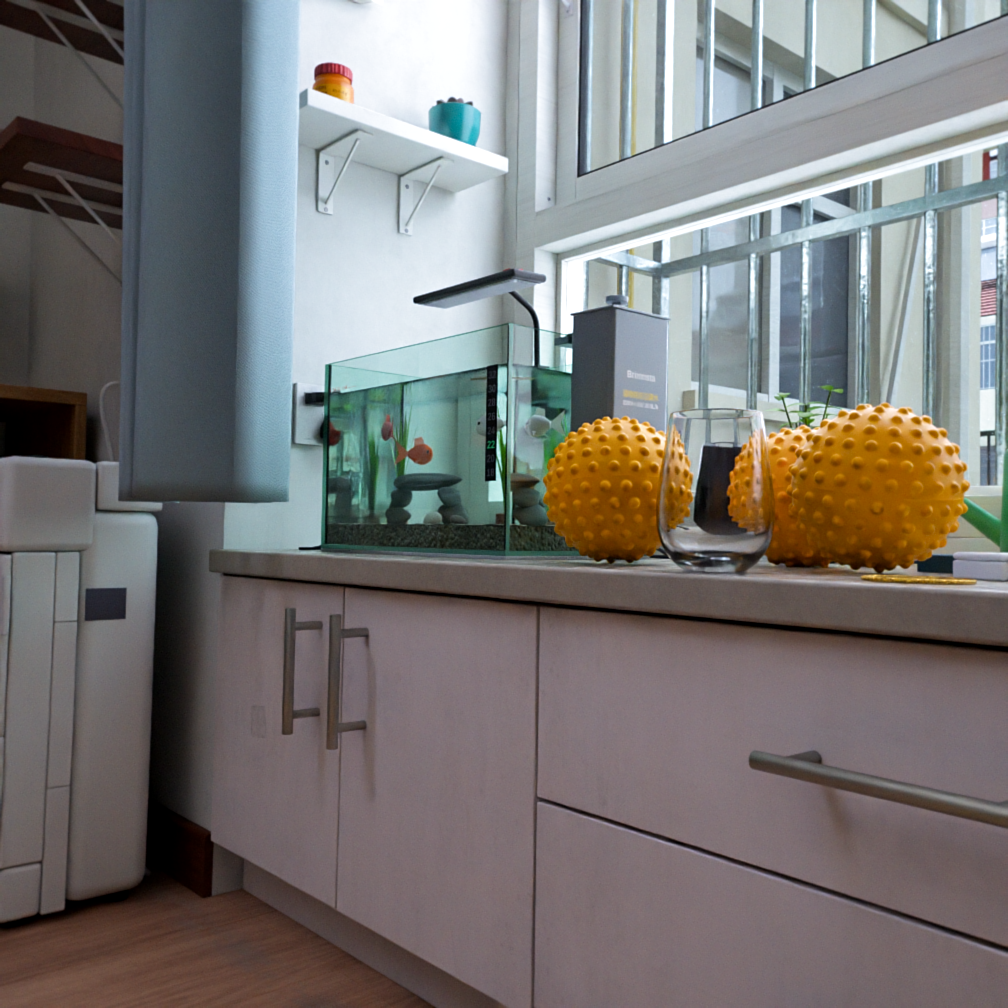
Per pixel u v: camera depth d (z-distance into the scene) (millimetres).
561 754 818
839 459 764
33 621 1205
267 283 1120
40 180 1375
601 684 787
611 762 776
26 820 1198
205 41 1139
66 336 1839
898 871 600
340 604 1084
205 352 1129
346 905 1051
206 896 1300
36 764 1206
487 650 894
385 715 1011
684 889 719
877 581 631
